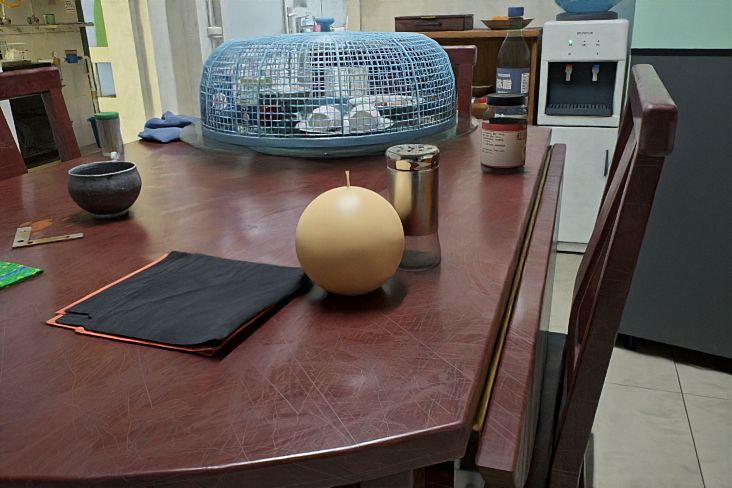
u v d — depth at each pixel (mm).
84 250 725
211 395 440
